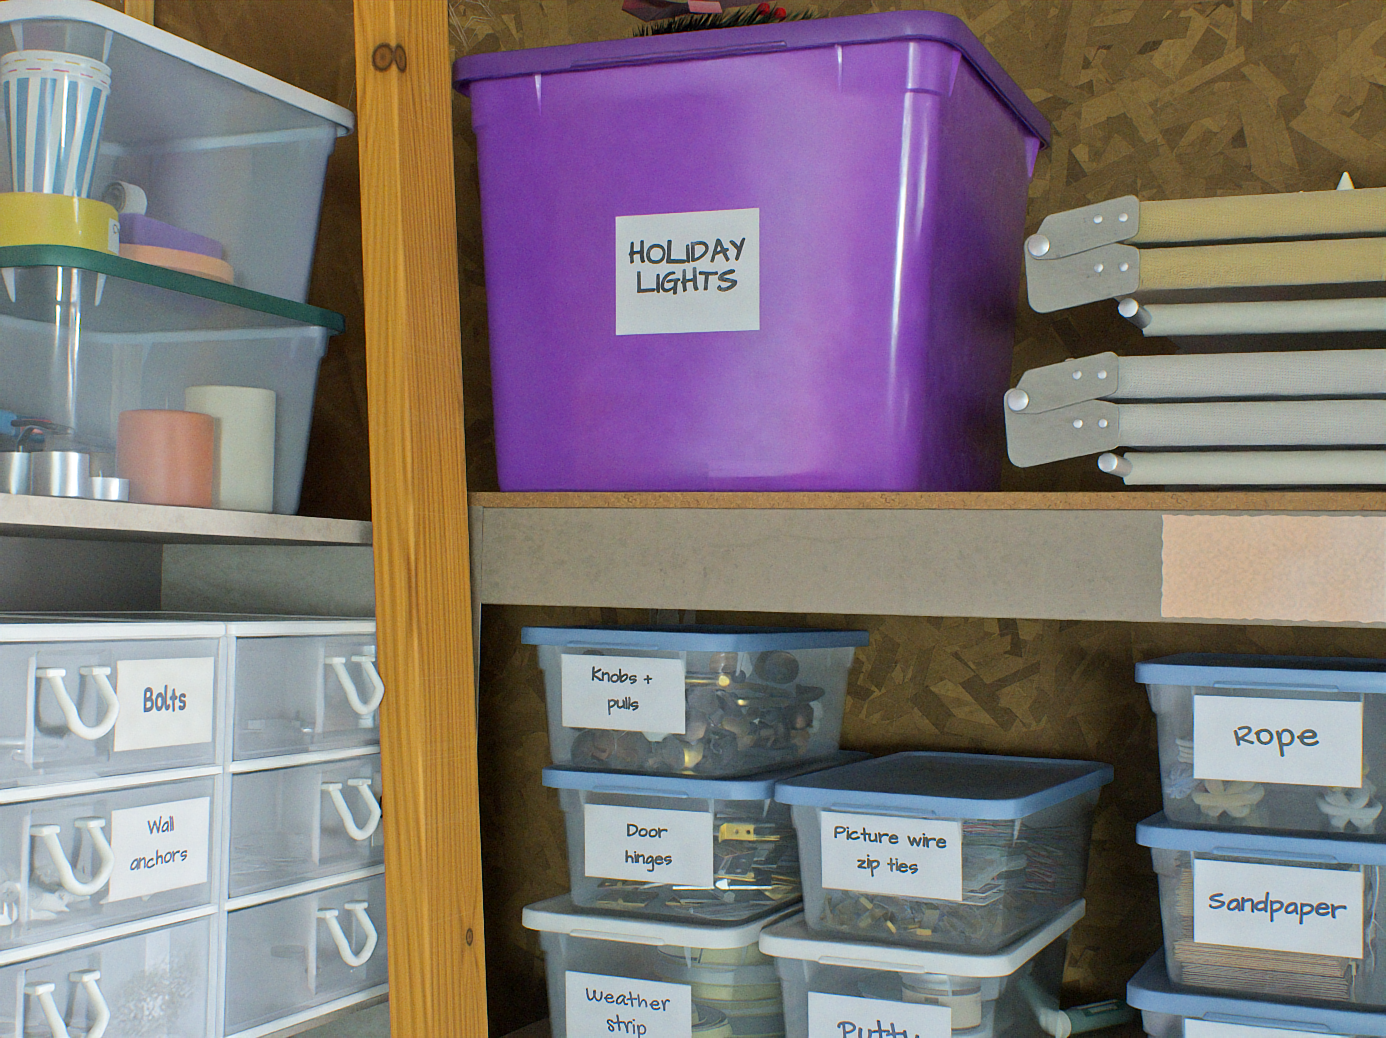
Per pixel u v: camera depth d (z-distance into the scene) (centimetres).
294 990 142.5
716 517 148.9
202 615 159.1
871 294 149.2
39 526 119.3
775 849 157.6
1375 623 128.7
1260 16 180.9
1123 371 119.1
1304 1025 130.5
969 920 146.0
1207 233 118.3
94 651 117.9
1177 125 183.7
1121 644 183.7
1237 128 181.3
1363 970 144.0
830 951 144.7
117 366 166.5
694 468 155.4
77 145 127.6
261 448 148.7
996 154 166.4
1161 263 118.8
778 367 152.4
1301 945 132.6
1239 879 134.2
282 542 151.7
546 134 160.1
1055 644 186.3
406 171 148.4
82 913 117.1
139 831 121.3
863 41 147.4
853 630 179.6
